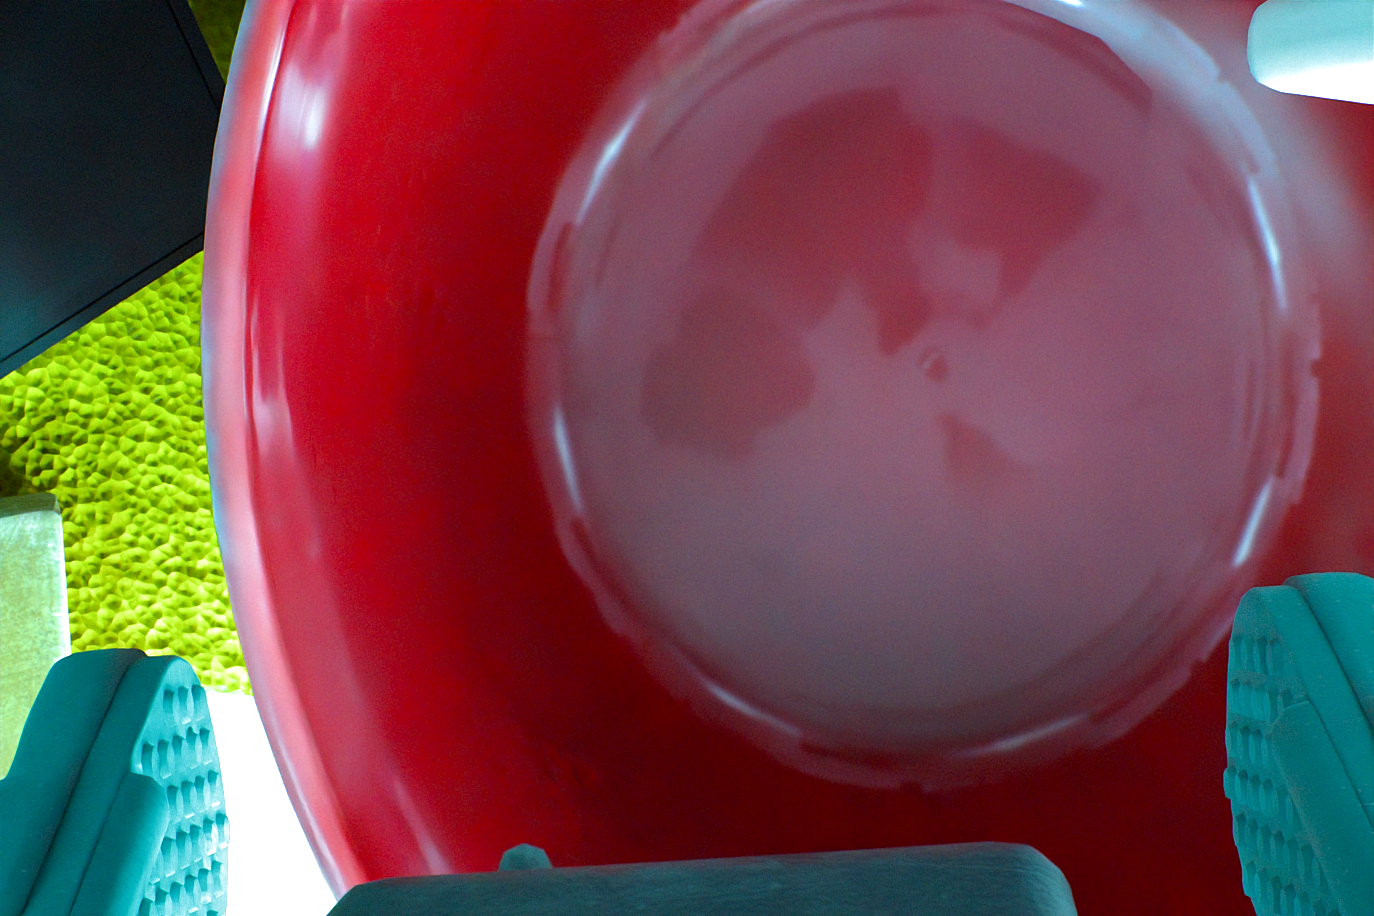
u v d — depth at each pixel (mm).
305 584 285
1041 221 430
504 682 375
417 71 338
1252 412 445
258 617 251
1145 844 425
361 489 334
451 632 362
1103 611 440
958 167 425
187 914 188
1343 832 155
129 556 388
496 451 394
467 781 340
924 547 428
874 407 423
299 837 403
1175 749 436
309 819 254
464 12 347
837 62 417
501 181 387
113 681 183
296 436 296
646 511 413
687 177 411
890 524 426
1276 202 440
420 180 356
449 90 355
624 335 410
